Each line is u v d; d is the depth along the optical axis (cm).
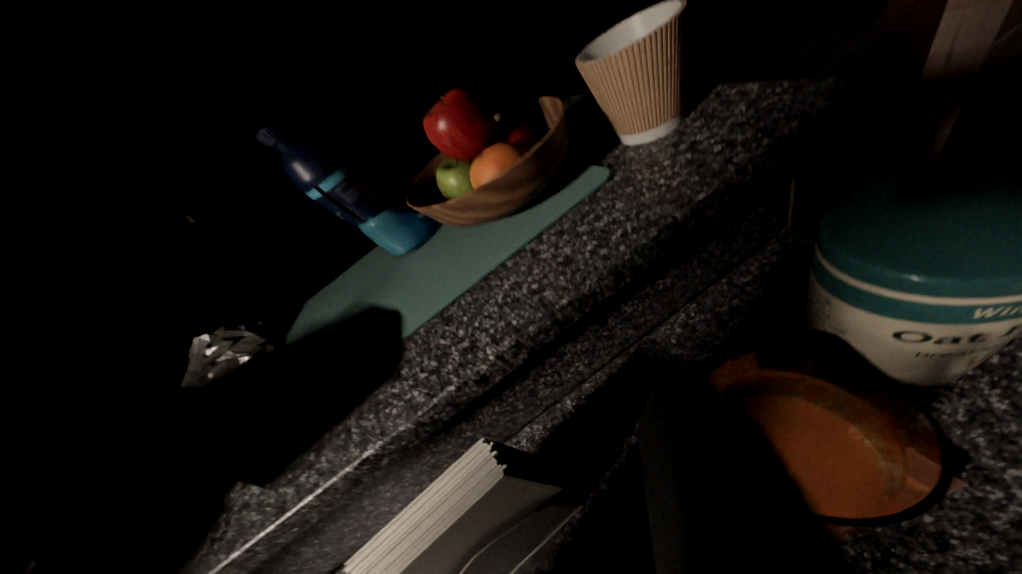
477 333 30.6
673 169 31.3
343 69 528.4
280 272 158.8
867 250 19.6
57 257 513.0
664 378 6.0
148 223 396.9
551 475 32.2
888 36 128.7
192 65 459.3
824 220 22.1
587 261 29.3
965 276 16.5
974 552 21.3
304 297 157.4
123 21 400.5
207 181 537.7
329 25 493.5
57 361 240.4
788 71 202.3
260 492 31.9
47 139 325.8
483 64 569.4
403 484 39.0
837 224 21.4
